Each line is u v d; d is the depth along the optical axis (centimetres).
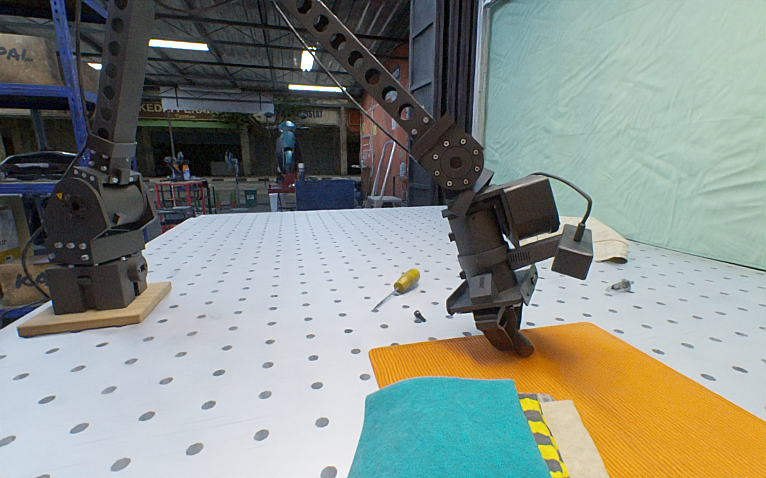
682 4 82.7
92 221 44.3
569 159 119.3
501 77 153.5
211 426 29.1
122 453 26.4
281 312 50.9
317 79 737.4
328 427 29.0
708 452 26.3
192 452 27.3
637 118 95.0
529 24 133.3
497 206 38.5
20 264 189.0
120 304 48.4
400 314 50.4
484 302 36.7
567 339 42.9
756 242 72.5
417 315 48.9
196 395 32.9
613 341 42.4
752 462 25.4
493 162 163.3
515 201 37.0
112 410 30.9
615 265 74.3
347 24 498.6
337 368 37.2
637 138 95.4
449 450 22.2
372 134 780.4
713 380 35.9
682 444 27.0
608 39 101.4
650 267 73.0
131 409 31.0
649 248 88.9
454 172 37.4
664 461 25.5
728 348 41.4
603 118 103.9
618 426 28.8
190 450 27.2
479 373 36.0
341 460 25.8
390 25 503.6
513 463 21.3
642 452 26.2
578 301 55.2
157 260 77.3
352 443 27.3
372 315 50.0
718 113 76.6
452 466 21.1
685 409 30.8
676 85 84.7
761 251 71.9
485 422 24.6
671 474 24.4
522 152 140.7
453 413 25.5
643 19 91.8
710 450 26.4
